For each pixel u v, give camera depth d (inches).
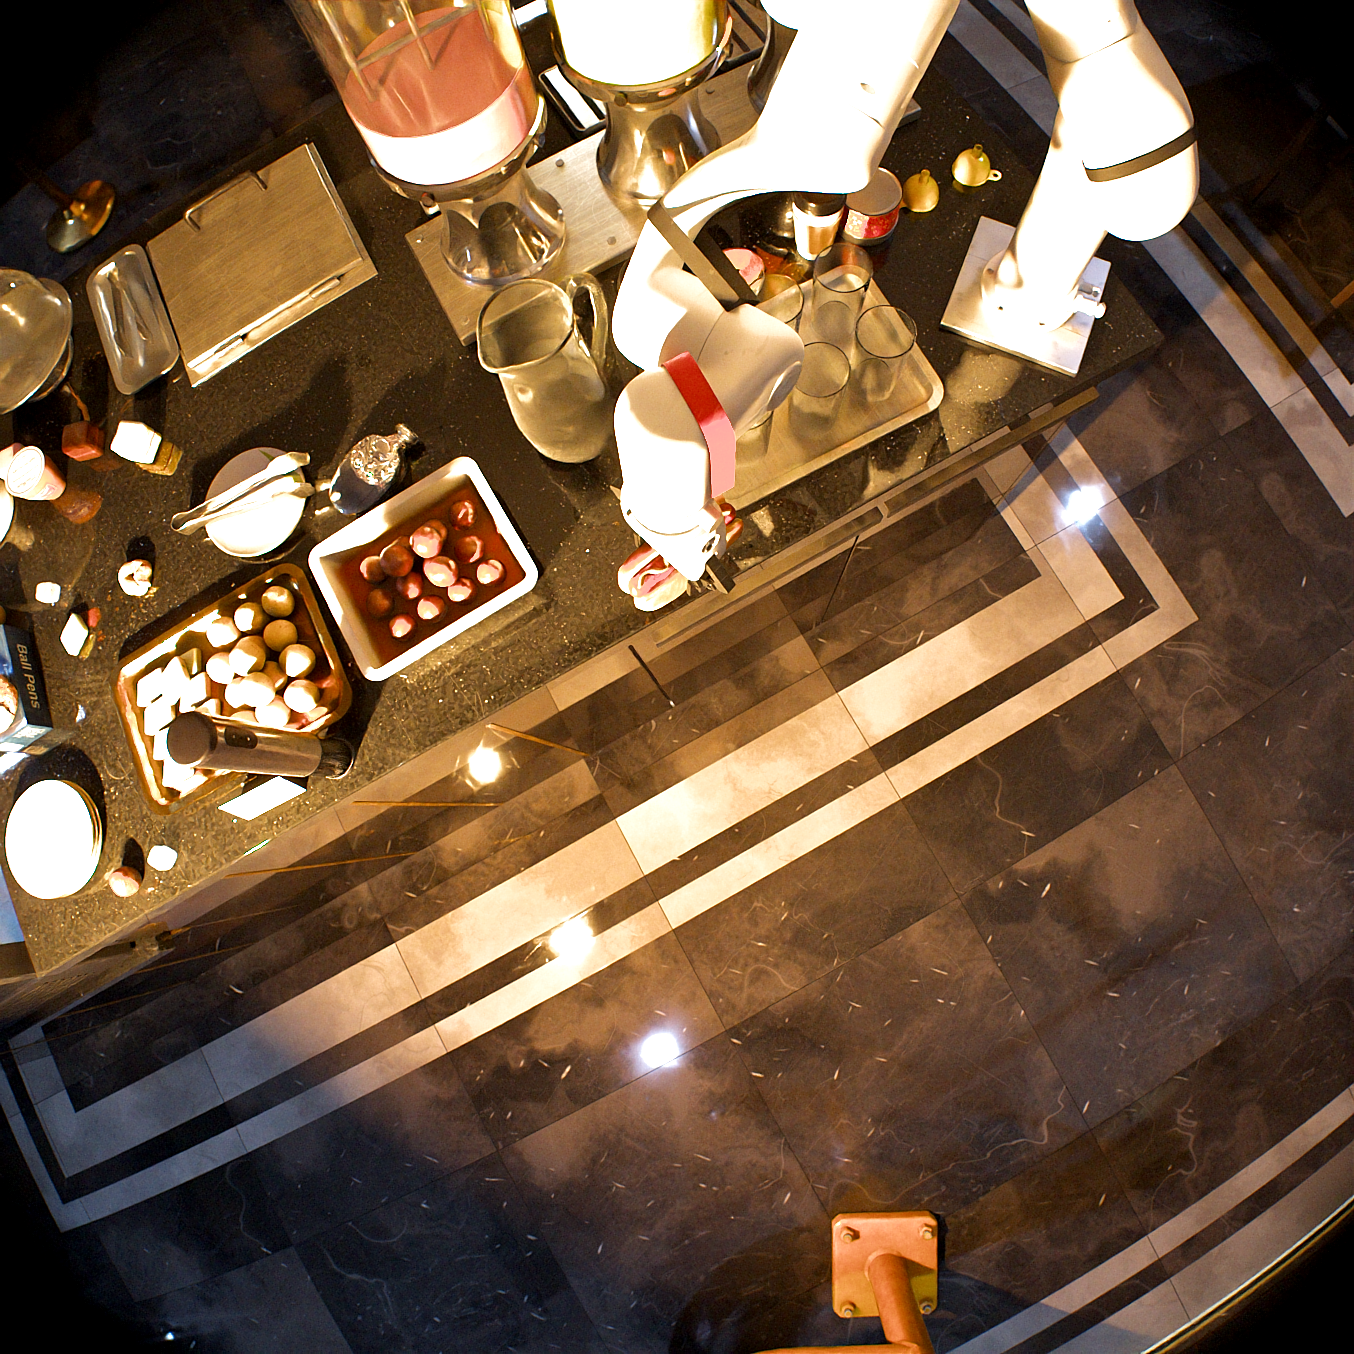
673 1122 64.23
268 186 40.76
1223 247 74.14
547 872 68.64
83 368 40.42
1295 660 66.59
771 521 35.57
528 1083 65.65
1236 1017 61.87
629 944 67.05
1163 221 25.02
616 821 68.94
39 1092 68.46
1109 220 25.39
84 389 40.14
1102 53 20.53
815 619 62.83
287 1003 68.34
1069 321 35.70
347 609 34.80
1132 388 72.17
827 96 16.78
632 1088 64.97
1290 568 68.04
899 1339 48.61
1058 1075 62.42
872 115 17.08
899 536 50.54
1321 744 65.13
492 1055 66.28
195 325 39.44
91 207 85.39
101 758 36.20
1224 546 68.89
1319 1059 60.47
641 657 44.15
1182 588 68.56
